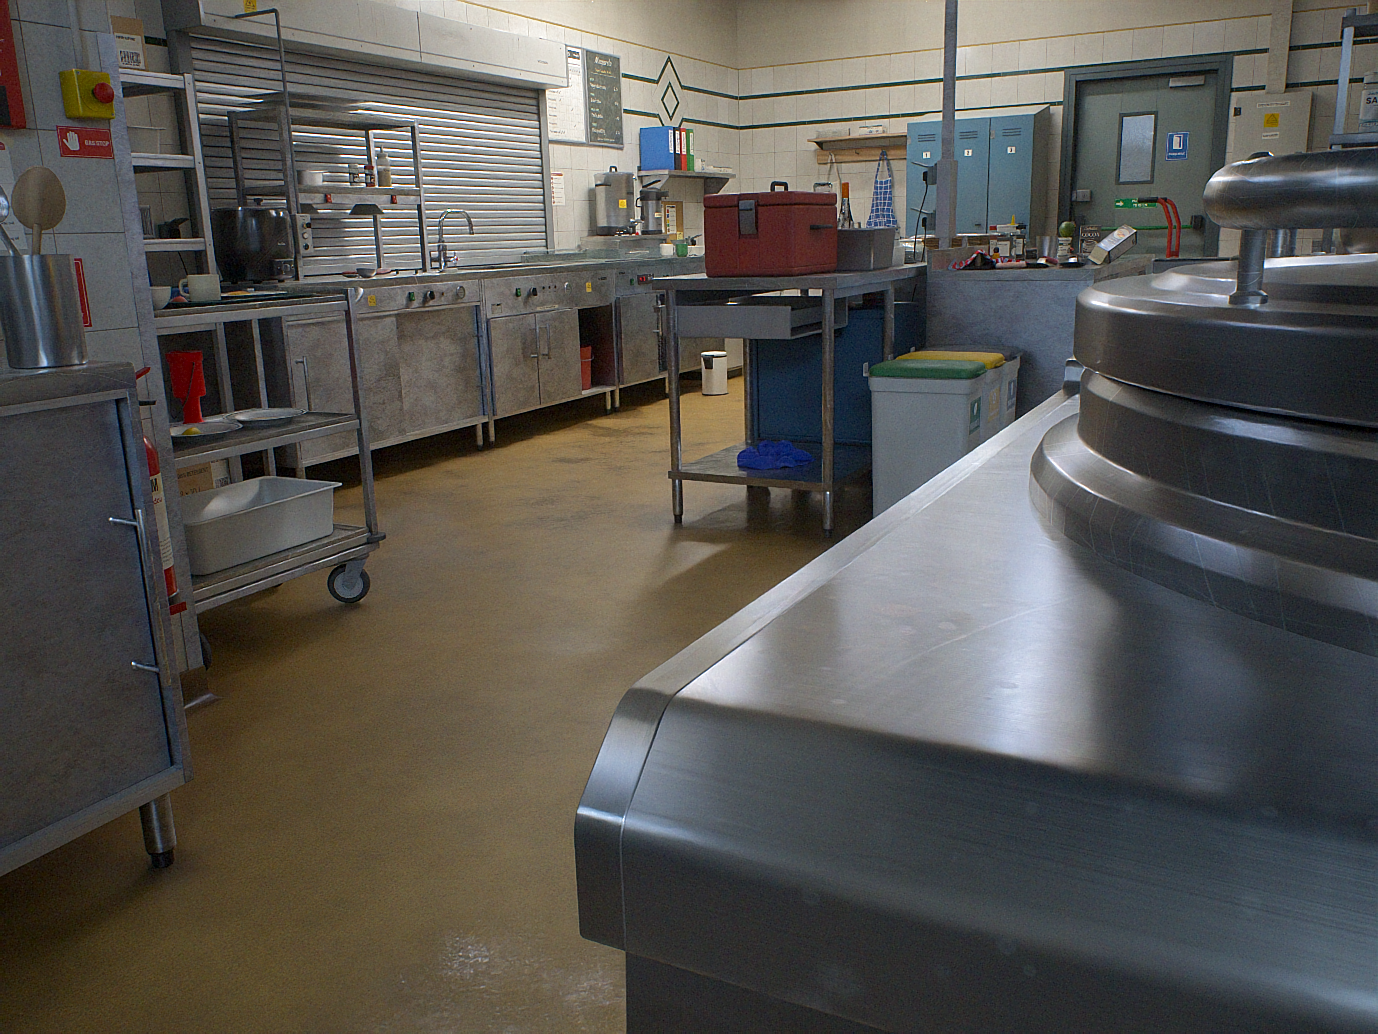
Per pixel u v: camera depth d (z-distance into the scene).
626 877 0.369
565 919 1.818
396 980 1.681
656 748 0.378
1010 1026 0.315
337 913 1.854
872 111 9.152
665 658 2.923
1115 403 0.570
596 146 7.831
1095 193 8.617
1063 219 8.660
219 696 2.763
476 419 5.764
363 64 5.832
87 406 1.793
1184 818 0.309
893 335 4.401
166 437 2.578
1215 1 7.887
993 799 0.329
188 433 3.028
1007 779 0.331
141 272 2.486
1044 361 4.392
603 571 3.697
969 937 0.315
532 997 1.634
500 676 2.837
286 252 4.815
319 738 2.512
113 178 2.411
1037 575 0.510
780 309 3.932
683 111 8.847
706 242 3.978
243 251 4.706
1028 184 8.179
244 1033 1.578
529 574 3.689
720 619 3.205
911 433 3.814
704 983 0.393
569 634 3.121
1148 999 0.295
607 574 3.663
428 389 5.467
